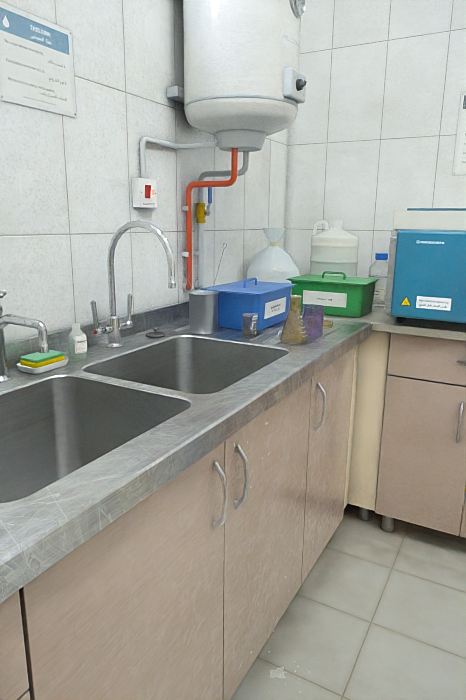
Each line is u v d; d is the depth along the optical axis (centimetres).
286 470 140.3
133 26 148.8
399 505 202.0
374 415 201.2
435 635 158.3
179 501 93.4
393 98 224.1
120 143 150.2
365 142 233.5
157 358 155.7
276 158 241.9
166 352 159.5
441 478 191.7
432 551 198.6
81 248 142.1
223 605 116.2
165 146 168.5
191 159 182.2
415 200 228.2
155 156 164.7
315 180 248.2
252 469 120.2
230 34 146.3
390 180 231.6
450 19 207.8
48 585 67.3
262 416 121.4
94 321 141.3
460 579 183.2
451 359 181.2
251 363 155.5
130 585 83.4
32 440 117.4
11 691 64.0
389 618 164.9
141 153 156.8
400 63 219.9
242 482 116.2
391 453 199.2
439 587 179.1
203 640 109.1
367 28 223.4
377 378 197.5
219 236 205.6
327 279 205.0
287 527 147.0
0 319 111.7
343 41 229.2
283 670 145.4
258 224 234.2
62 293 138.2
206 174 182.4
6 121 117.2
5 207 119.8
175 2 163.7
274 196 245.2
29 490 118.2
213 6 146.2
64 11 127.3
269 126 161.2
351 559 193.4
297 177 252.3
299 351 146.0
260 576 133.4
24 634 65.7
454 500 191.0
